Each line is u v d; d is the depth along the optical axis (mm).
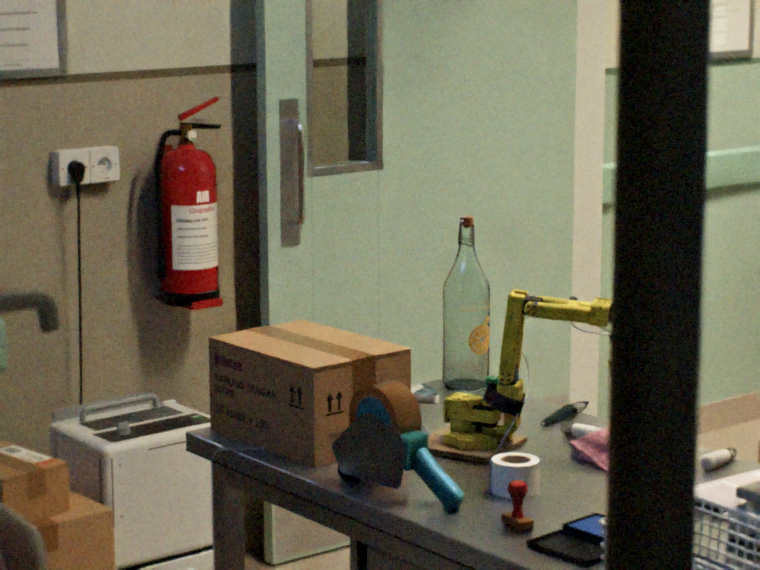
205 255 4438
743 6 5791
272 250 4596
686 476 494
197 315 4656
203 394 4707
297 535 4791
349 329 4795
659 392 486
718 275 5927
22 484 3769
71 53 4312
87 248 4422
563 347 5316
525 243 5153
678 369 485
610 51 5452
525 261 5164
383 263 4834
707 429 6003
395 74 4759
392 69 4750
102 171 4389
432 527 2506
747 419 6128
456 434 2858
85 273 4429
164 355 4612
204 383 4703
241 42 4612
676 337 483
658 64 468
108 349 4504
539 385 5278
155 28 4446
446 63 4864
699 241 482
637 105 473
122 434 4040
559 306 2767
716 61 5759
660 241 478
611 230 5576
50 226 4348
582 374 5449
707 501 2366
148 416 4197
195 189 4394
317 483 2705
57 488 3838
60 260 4380
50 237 4353
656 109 471
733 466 2783
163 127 4505
